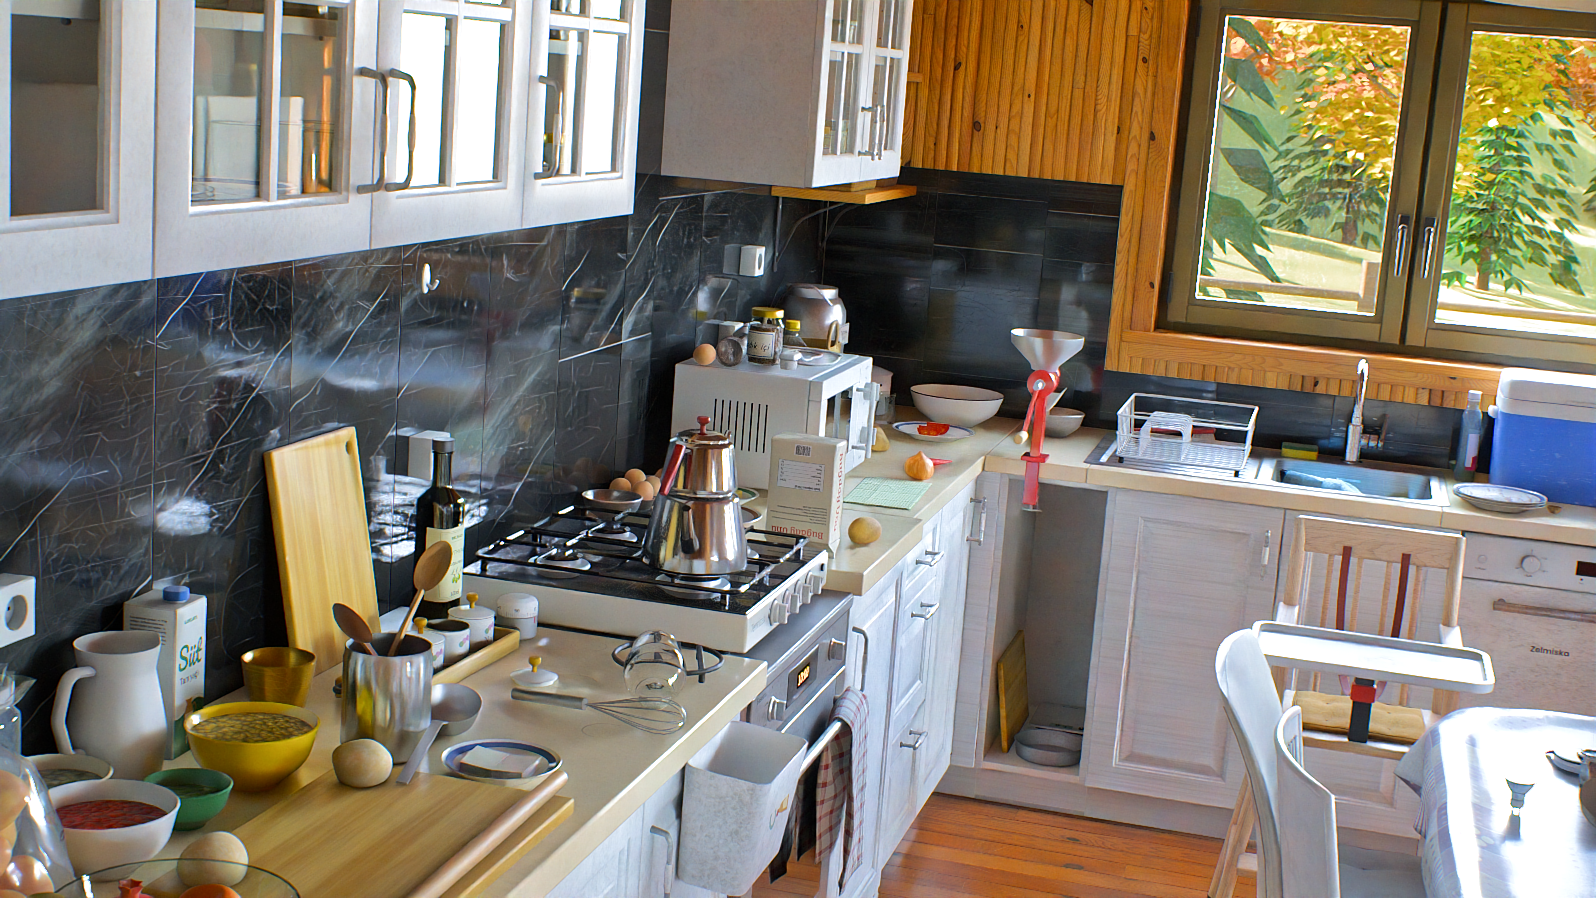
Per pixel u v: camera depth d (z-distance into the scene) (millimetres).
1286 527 4837
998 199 5474
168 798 2205
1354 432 5217
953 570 4860
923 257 5552
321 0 2126
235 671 2792
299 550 2841
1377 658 3961
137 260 1855
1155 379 5438
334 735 2640
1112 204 5397
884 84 4693
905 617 4346
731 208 4743
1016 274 5492
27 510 2302
